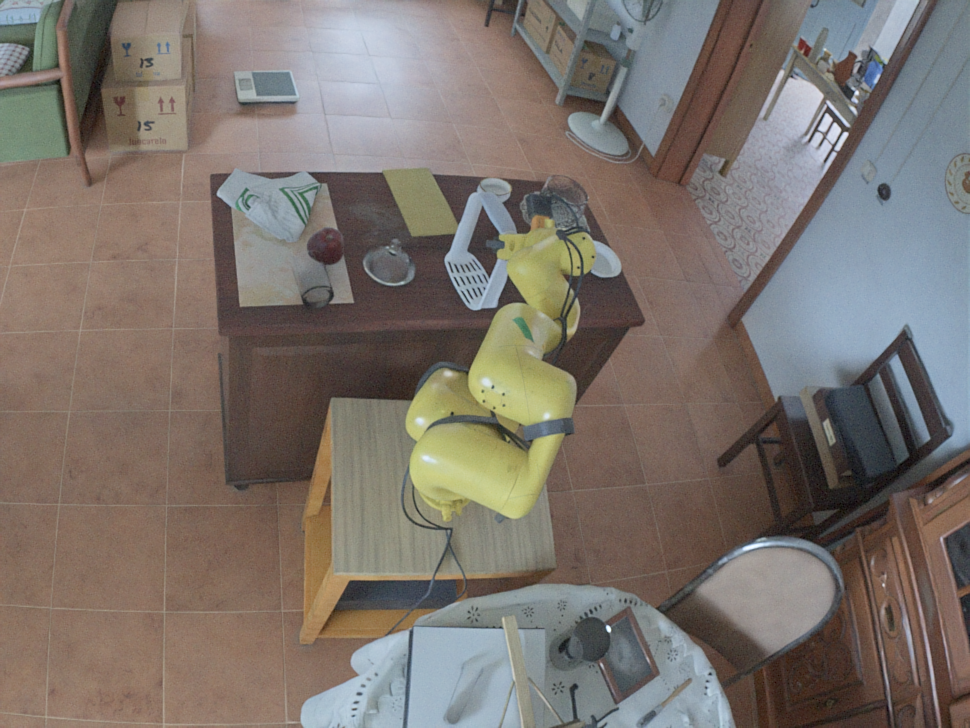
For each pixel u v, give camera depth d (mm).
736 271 2693
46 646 1808
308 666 1797
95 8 2672
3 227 2680
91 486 2079
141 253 2592
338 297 1381
